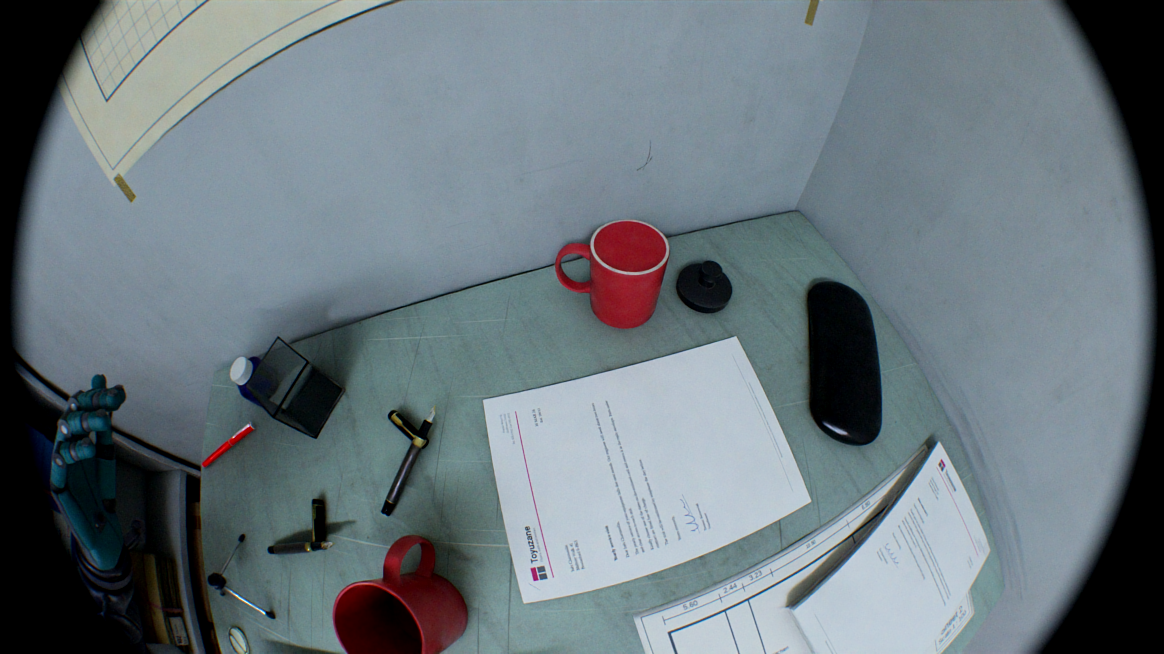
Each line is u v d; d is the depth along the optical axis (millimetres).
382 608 200
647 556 256
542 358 378
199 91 130
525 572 249
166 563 299
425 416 338
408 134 271
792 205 550
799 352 373
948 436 282
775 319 401
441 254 403
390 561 185
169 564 308
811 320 387
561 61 264
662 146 377
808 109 375
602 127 335
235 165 203
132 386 284
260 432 309
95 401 60
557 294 429
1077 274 97
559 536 269
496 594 237
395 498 275
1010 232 183
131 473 388
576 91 293
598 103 311
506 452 316
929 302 329
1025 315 178
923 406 313
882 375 346
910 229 336
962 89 181
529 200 385
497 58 244
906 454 282
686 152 394
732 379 355
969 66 156
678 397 346
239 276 292
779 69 315
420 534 266
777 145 421
